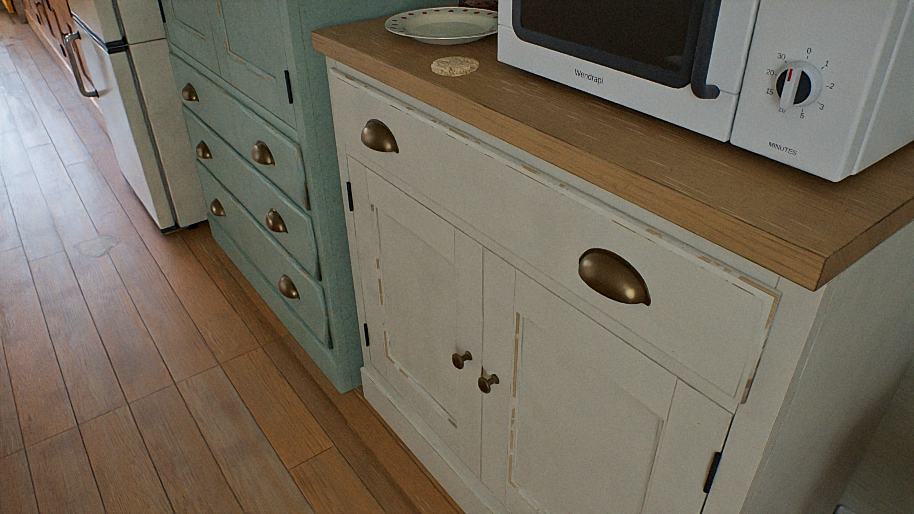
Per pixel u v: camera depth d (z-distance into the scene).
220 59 1.520
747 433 0.649
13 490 1.376
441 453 1.332
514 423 1.056
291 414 1.560
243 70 1.410
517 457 1.097
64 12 3.000
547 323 0.872
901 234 0.603
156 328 1.842
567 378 0.895
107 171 2.733
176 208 2.207
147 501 1.354
